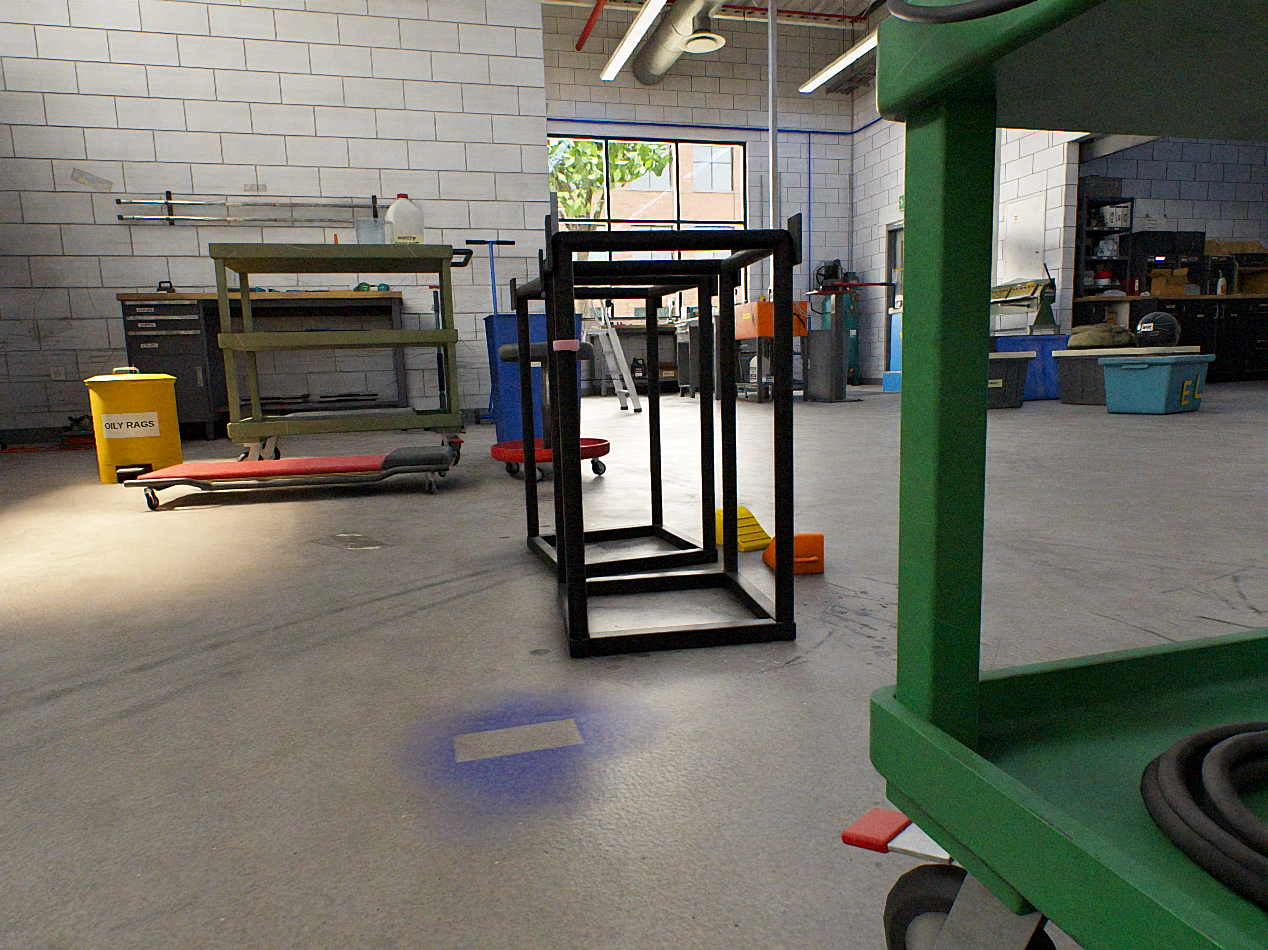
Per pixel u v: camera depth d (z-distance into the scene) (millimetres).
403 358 5702
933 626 387
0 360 5130
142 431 2985
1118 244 8648
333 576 1493
